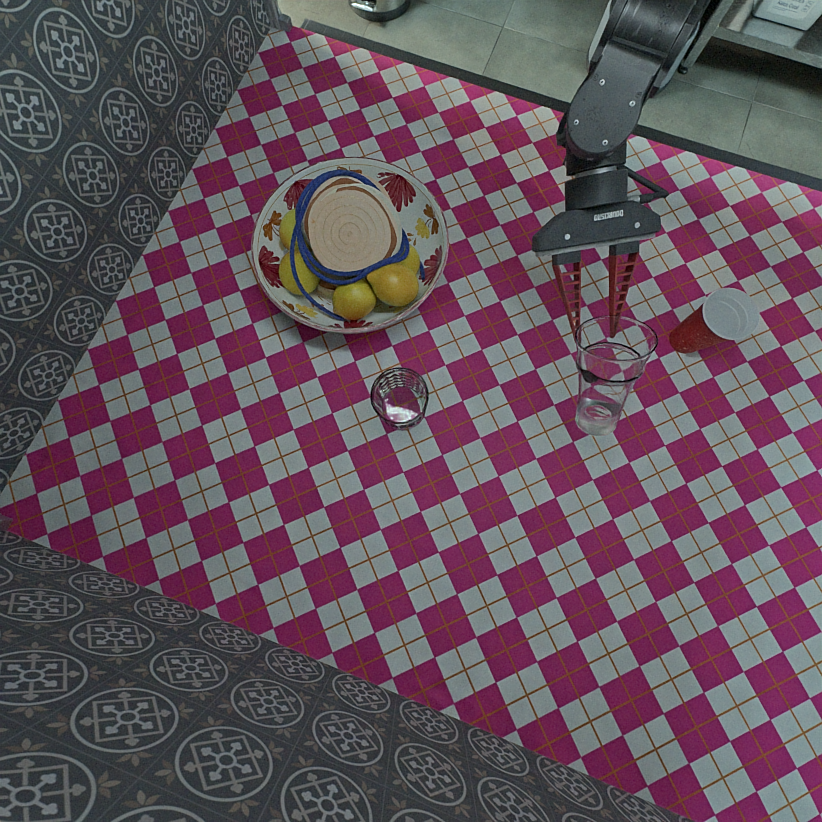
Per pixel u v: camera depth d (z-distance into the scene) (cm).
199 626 55.1
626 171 41.4
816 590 60.5
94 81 54.5
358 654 58.3
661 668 58.2
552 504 62.7
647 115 183.0
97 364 66.6
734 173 74.5
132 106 60.3
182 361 66.8
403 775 42.0
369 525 61.9
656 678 58.0
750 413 65.7
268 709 44.0
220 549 61.0
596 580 60.5
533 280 70.0
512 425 65.1
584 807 48.4
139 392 65.7
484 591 60.1
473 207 72.8
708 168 74.7
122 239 66.1
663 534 61.9
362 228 56.5
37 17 46.4
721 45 190.7
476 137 75.7
